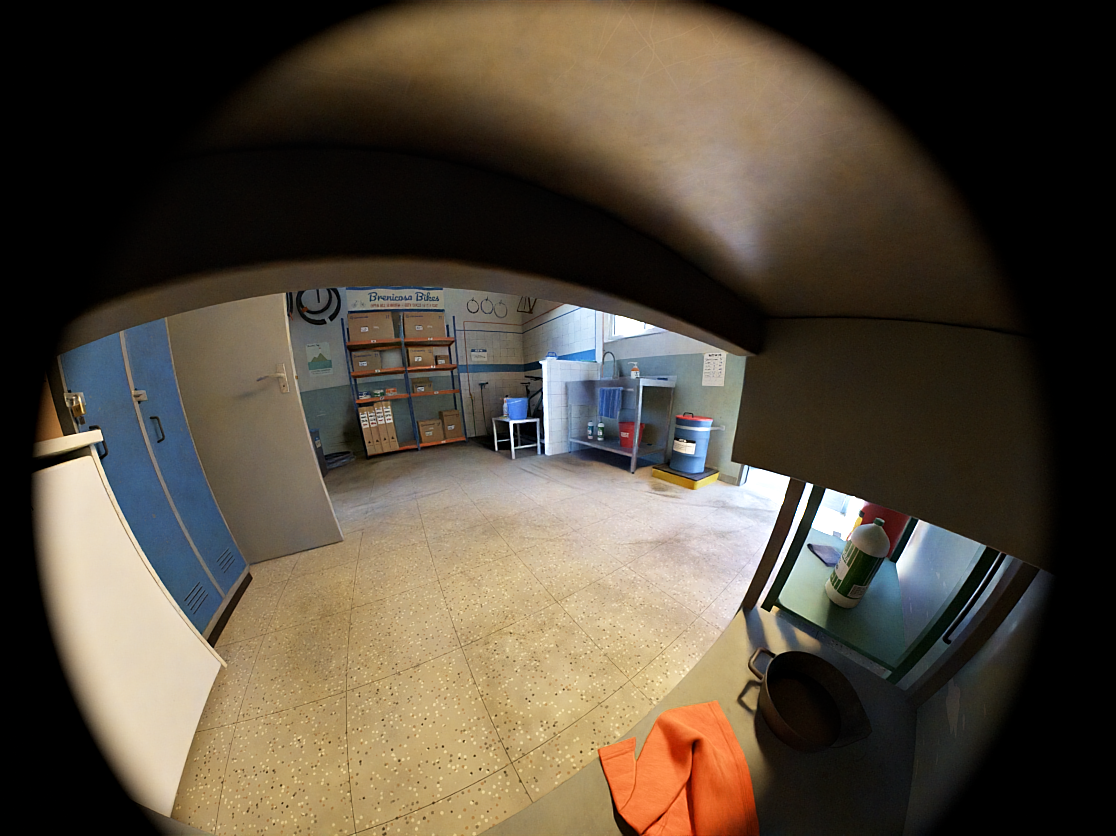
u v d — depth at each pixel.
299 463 1.126
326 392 3.199
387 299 3.198
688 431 1.985
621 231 0.069
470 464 2.899
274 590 0.939
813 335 0.122
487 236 0.051
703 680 0.485
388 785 0.387
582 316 3.147
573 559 1.228
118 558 0.251
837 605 0.583
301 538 1.232
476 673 0.696
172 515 0.537
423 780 0.413
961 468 0.064
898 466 0.096
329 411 3.310
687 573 1.084
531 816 0.279
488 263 0.054
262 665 0.591
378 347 3.388
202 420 0.775
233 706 0.433
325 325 2.867
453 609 0.938
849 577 0.551
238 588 0.853
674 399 2.404
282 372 0.943
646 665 0.702
